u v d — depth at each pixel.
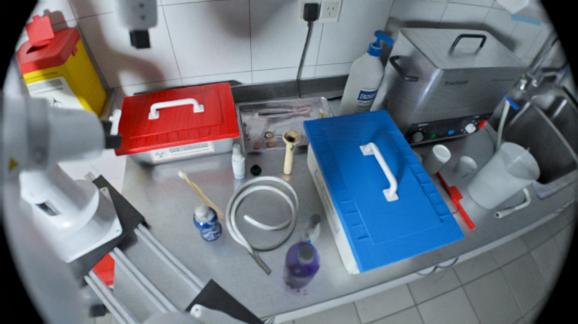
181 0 0.542
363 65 0.616
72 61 0.478
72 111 0.253
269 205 0.597
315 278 0.508
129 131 0.584
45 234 0.071
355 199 0.473
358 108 0.694
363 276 0.516
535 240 1.543
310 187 0.635
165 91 0.676
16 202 0.067
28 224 0.064
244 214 0.579
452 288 1.347
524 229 1.114
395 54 0.636
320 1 0.618
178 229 0.546
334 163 0.522
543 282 1.359
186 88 0.688
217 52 0.667
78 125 0.245
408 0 0.676
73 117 0.247
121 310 0.422
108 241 0.489
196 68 0.687
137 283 0.454
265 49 0.696
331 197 0.488
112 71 0.622
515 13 0.672
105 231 0.486
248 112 0.776
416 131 0.670
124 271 0.482
